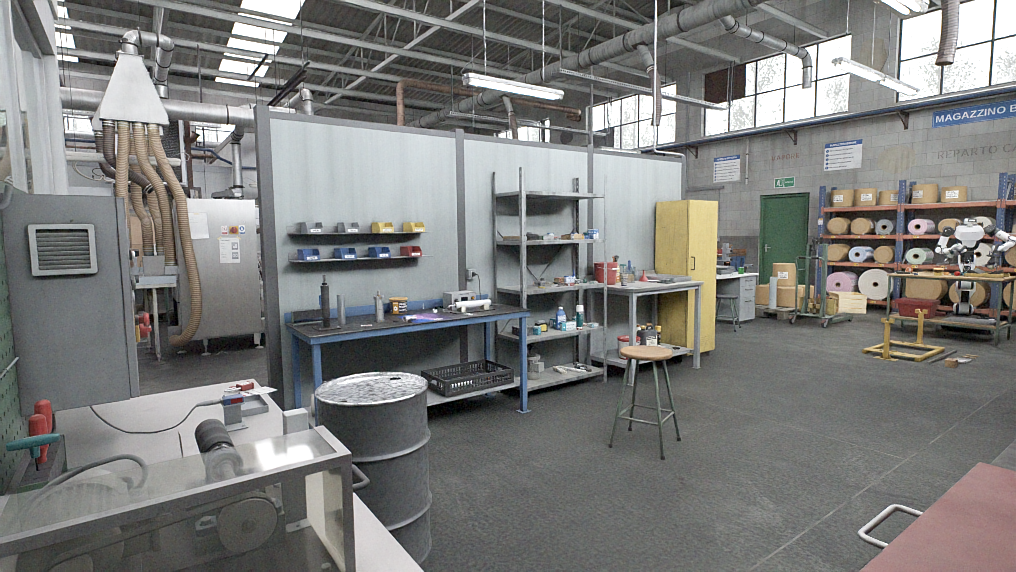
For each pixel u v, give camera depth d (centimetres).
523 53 1369.4
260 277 668.8
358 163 377.4
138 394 136.2
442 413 405.7
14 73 215.4
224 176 1002.5
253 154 1029.2
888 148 900.3
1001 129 783.5
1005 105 778.2
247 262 629.6
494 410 411.0
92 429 144.6
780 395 439.1
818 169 993.4
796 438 348.4
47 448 103.0
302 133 353.8
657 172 569.3
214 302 612.0
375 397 216.1
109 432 142.2
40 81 298.5
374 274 389.9
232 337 721.8
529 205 470.2
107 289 130.9
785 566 216.2
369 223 385.1
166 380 509.2
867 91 920.6
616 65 1131.3
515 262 465.3
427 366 420.8
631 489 282.4
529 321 478.9
